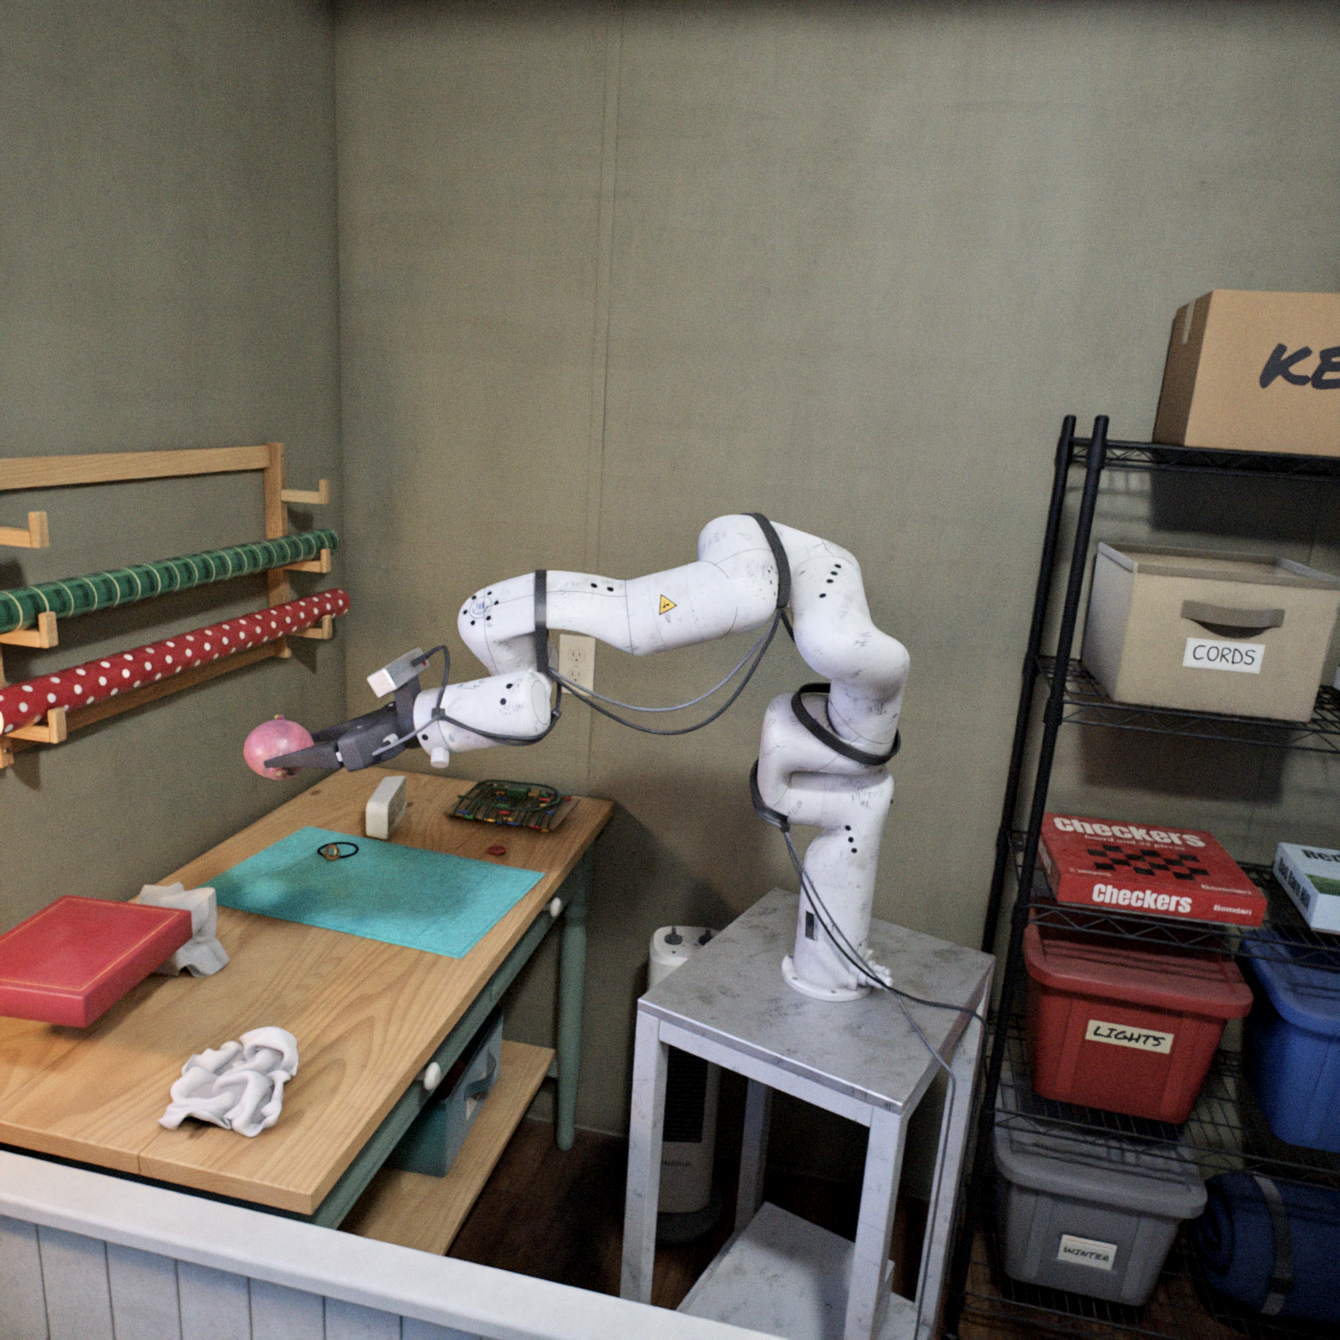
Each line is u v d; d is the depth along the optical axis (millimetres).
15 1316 1045
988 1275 1932
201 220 1534
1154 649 1470
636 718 1991
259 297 1688
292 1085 1161
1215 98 1553
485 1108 1960
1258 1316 1881
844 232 1707
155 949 1190
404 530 2000
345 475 1999
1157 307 1636
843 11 1631
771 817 1344
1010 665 1816
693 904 2059
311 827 1818
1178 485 1690
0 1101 1106
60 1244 1006
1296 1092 1605
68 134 1284
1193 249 1606
